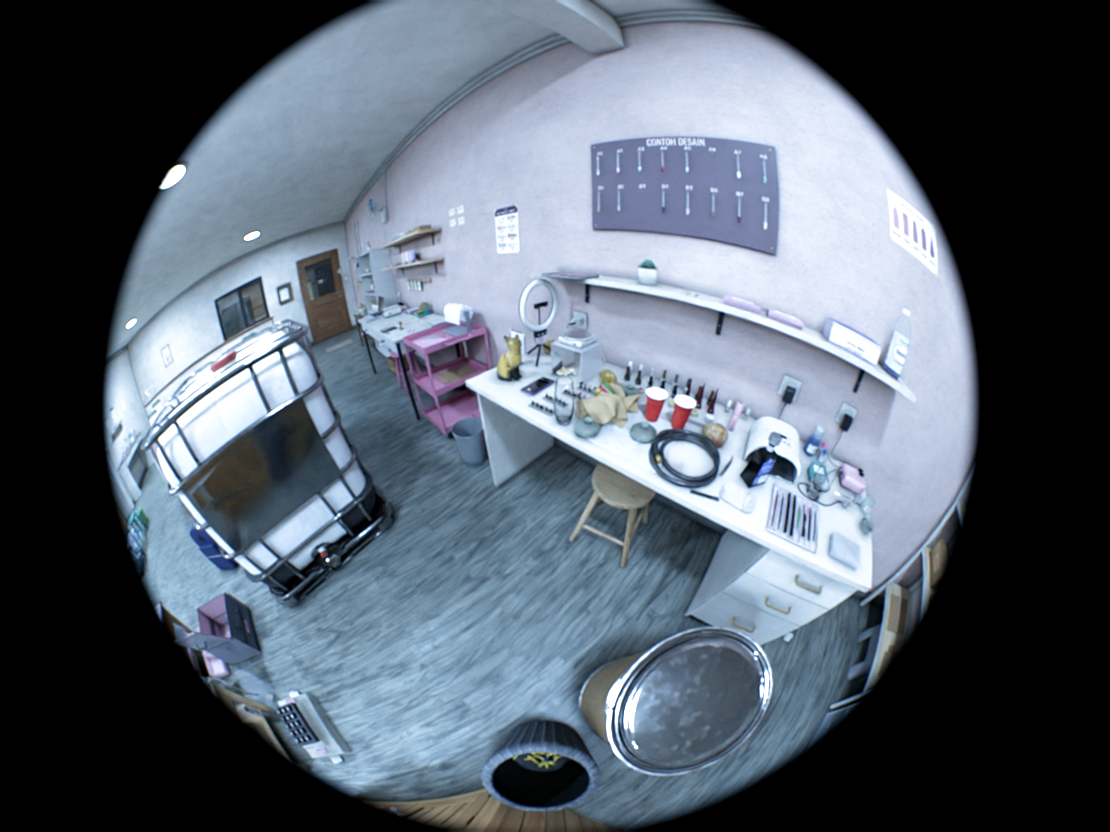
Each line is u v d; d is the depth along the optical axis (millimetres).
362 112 839
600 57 474
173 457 275
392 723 409
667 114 555
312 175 1485
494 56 604
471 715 539
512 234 1416
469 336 1776
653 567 1142
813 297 566
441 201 1714
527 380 1224
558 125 863
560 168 1007
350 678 547
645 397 1079
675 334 1053
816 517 476
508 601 1041
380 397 2650
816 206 391
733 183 573
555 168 1023
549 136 930
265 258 3121
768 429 711
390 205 2357
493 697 629
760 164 453
